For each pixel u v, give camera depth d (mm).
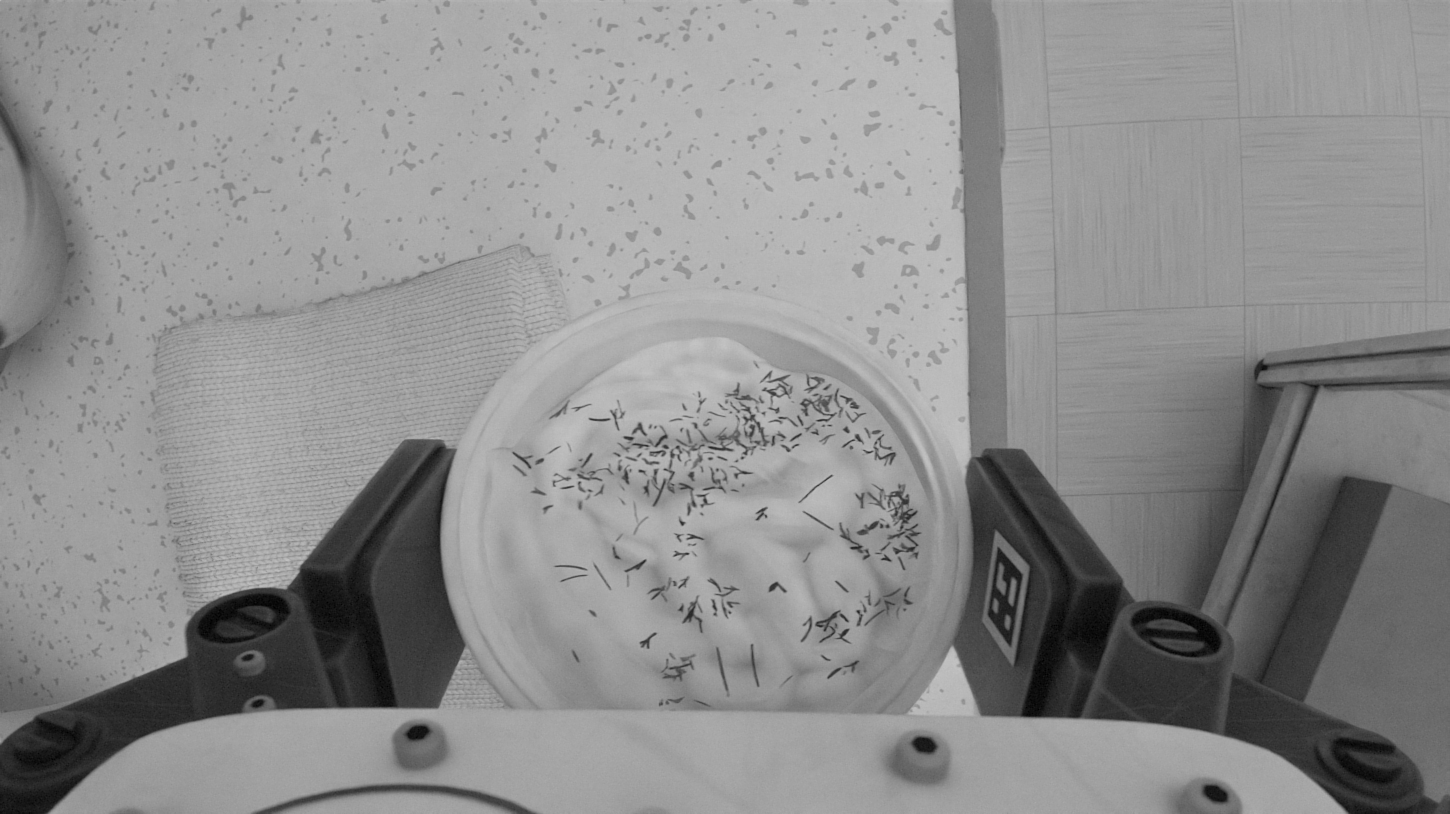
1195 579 1071
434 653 116
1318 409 875
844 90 211
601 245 230
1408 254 951
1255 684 89
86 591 285
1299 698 845
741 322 129
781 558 123
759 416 129
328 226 244
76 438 275
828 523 125
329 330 229
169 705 83
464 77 228
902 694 115
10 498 286
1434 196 932
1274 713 85
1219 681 81
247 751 60
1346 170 949
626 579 122
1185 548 1067
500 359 217
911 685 116
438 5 226
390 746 61
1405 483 869
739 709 118
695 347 132
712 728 64
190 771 58
